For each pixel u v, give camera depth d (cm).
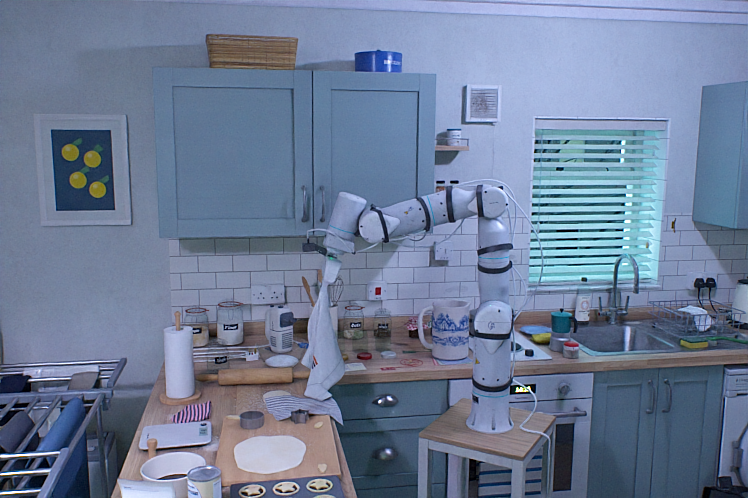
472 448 225.0
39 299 302.7
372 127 283.7
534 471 279.0
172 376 236.2
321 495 171.7
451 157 324.4
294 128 277.6
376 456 274.8
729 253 357.4
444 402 278.1
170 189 273.1
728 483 293.5
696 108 341.8
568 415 279.1
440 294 334.0
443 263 331.8
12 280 299.6
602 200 347.6
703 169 340.6
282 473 184.5
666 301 339.6
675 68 336.7
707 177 337.7
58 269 302.1
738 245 357.6
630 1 321.9
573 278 351.3
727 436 301.0
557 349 297.3
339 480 180.1
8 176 292.9
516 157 329.9
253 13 299.6
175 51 296.5
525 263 339.0
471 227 331.4
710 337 309.2
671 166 344.3
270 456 193.3
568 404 285.2
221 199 277.8
